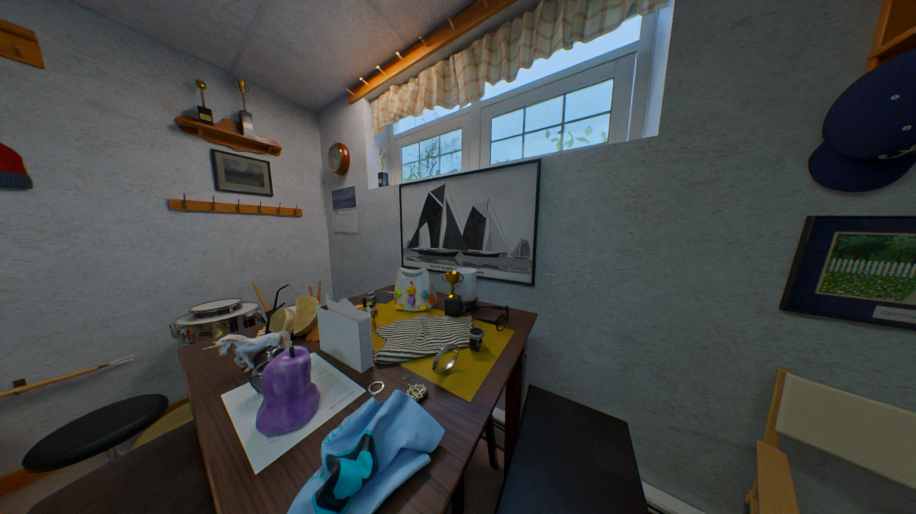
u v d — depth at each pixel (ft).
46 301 3.083
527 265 3.078
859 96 1.435
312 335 1.968
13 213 2.864
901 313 1.555
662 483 2.494
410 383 1.368
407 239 4.452
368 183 5.080
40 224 3.013
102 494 1.218
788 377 1.684
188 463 1.386
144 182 3.705
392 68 4.123
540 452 1.436
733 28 1.855
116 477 1.295
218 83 4.364
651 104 2.498
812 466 1.875
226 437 1.037
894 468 1.368
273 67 4.326
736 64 1.868
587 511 1.136
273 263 5.370
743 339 2.020
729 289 2.035
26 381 3.005
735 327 2.040
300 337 2.007
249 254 4.963
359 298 3.115
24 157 2.897
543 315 3.062
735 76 1.878
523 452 1.438
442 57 3.711
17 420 2.973
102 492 1.227
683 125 2.086
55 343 3.157
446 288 4.042
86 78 3.217
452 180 3.648
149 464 1.367
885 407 1.398
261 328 2.192
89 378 3.401
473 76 3.439
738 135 1.904
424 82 3.992
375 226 5.087
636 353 2.497
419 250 4.288
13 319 2.908
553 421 1.648
